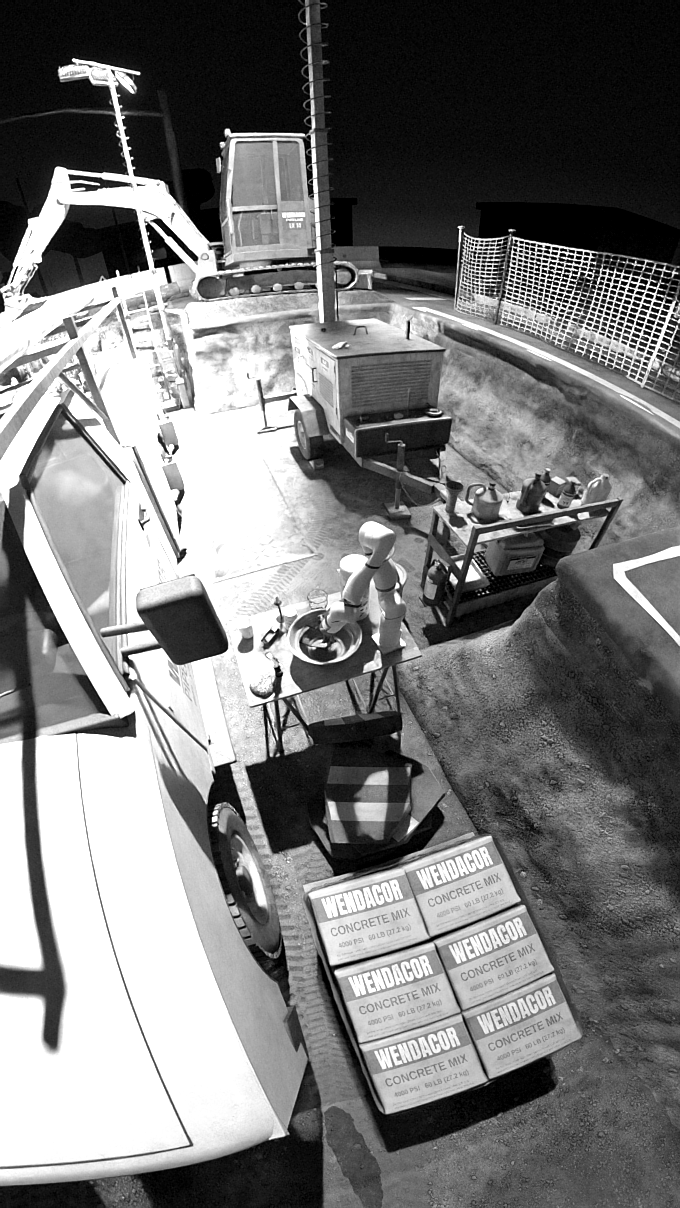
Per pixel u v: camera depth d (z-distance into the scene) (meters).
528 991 1.147
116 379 2.925
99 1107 0.506
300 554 3.467
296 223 4.157
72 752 1.035
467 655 2.289
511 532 2.404
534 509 2.482
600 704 1.532
